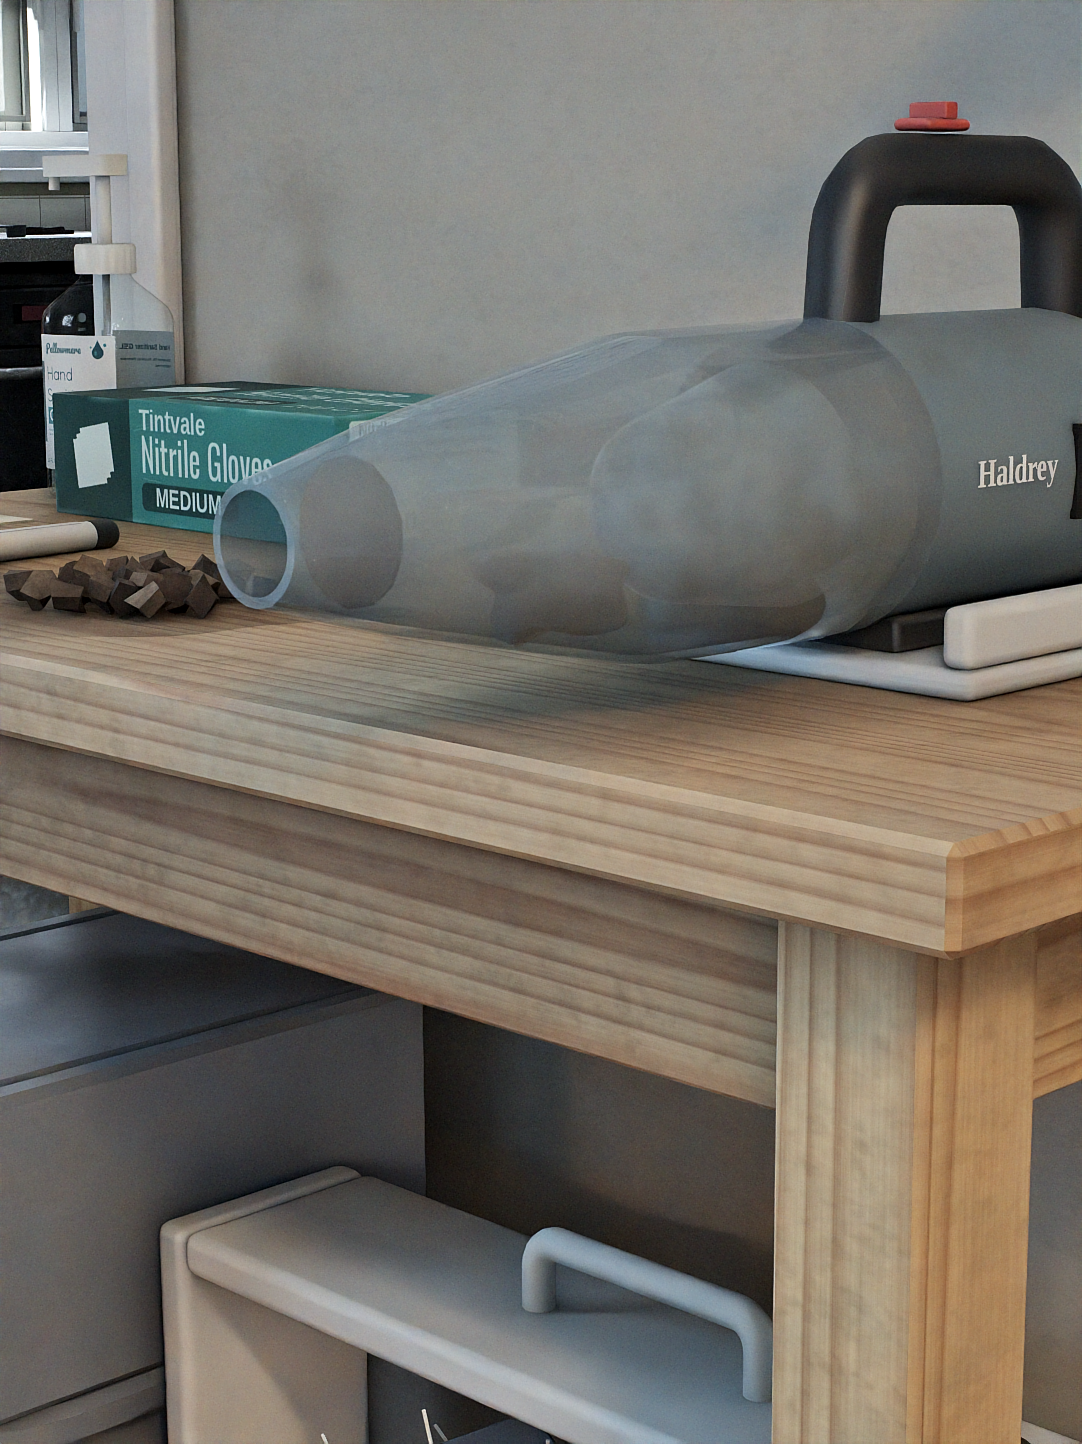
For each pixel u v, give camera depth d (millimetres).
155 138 1507
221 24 1477
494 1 1323
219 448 1270
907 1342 727
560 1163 1408
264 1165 1250
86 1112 1172
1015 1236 752
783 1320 760
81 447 1358
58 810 1018
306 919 918
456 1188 1472
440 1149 1477
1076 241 944
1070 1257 1178
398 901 882
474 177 1351
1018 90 1112
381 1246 1159
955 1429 744
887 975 715
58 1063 1188
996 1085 735
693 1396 1010
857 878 674
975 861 657
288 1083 1253
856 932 678
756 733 792
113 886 999
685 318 1263
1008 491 865
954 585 874
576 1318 1082
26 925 1418
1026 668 854
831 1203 740
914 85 1150
